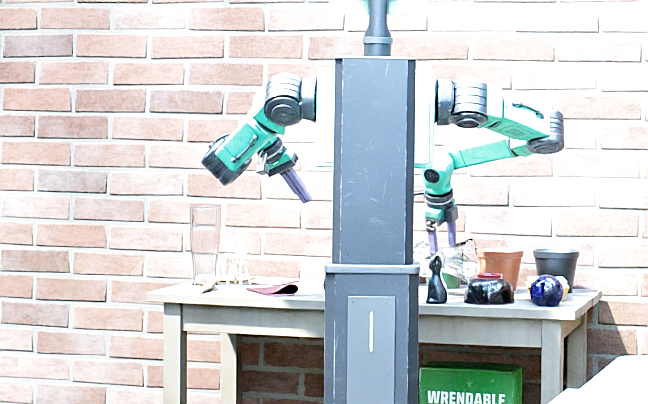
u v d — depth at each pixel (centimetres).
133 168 422.0
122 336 421.3
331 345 316.5
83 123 424.6
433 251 372.9
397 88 319.3
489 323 358.8
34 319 426.0
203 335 417.5
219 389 416.4
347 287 316.4
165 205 419.8
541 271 386.8
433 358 406.2
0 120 428.9
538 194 402.3
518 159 403.4
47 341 425.2
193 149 418.7
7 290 427.7
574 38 401.4
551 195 401.7
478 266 404.8
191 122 418.9
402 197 319.0
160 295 370.0
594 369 399.0
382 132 318.9
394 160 319.0
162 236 419.8
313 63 413.5
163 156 420.2
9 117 428.5
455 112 337.2
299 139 413.7
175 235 419.1
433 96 331.1
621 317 397.8
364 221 318.3
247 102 416.4
